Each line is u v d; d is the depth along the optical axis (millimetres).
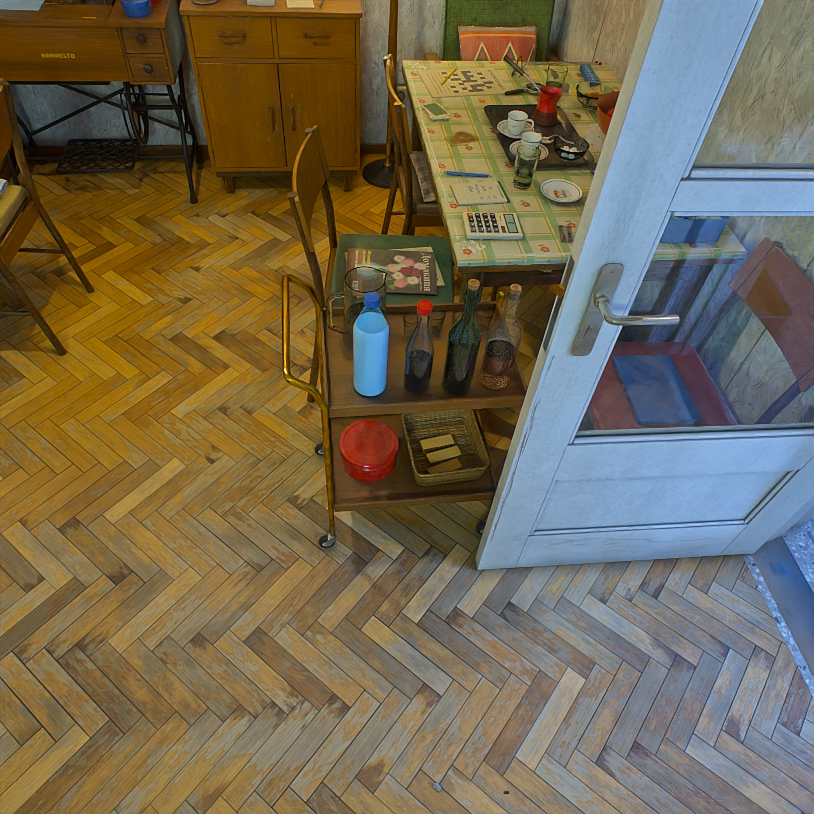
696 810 1532
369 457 1793
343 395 1482
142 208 2944
